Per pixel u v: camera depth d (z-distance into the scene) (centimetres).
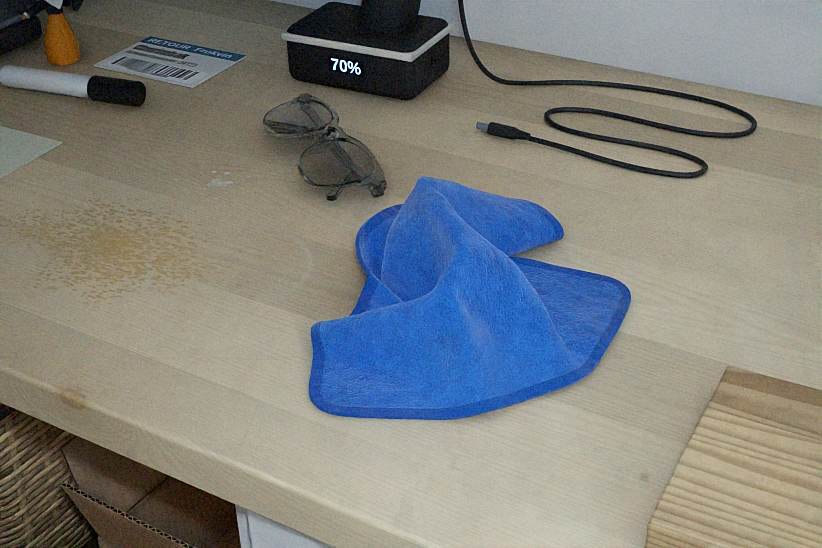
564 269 67.6
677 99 87.7
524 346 59.6
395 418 57.1
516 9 95.6
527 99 88.3
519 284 60.5
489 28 97.8
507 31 97.0
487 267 59.3
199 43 99.4
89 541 110.7
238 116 86.9
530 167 79.0
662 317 63.9
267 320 64.5
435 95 89.3
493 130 82.7
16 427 95.5
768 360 60.4
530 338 59.9
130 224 73.5
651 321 63.6
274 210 74.8
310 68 90.4
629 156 80.0
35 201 76.5
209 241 71.7
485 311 59.3
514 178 77.7
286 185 77.6
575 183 77.0
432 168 79.2
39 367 61.3
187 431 56.7
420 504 52.1
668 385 58.8
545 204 74.7
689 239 70.7
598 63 94.1
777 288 66.0
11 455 96.2
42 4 93.1
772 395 55.1
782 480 50.3
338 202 75.5
